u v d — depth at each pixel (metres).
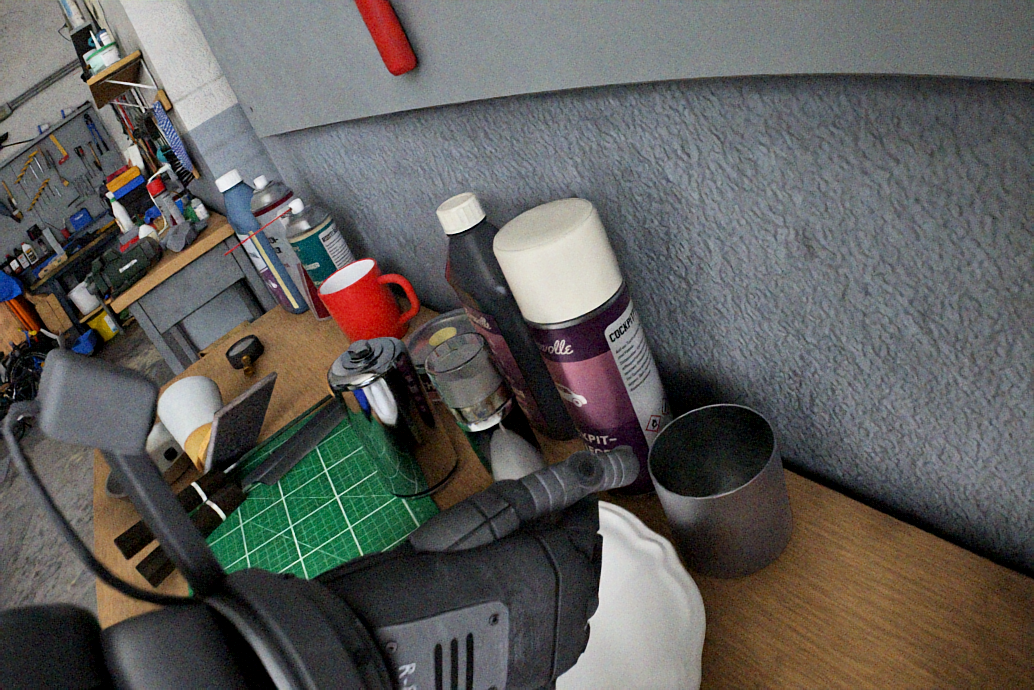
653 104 0.333
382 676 0.145
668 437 0.383
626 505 0.443
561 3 0.302
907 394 0.307
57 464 3.538
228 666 0.116
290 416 0.745
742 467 0.400
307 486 0.607
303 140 0.882
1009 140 0.188
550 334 0.379
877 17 0.184
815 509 0.374
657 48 0.275
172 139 1.898
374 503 0.548
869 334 0.307
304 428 0.688
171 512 0.137
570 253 0.350
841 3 0.191
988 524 0.299
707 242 0.369
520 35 0.344
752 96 0.278
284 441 0.696
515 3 0.329
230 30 0.775
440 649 0.161
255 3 0.639
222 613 0.139
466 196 0.462
